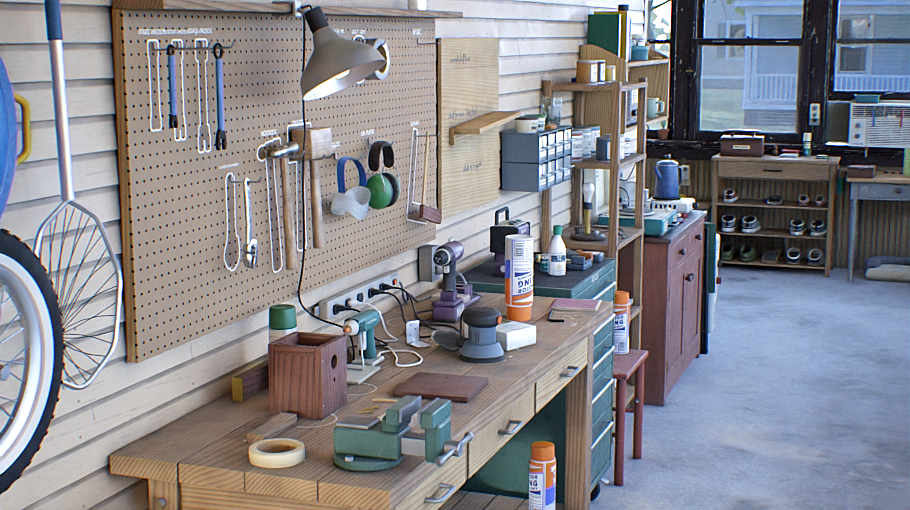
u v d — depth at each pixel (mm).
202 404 2907
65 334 2342
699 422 5762
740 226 9765
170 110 2587
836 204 9493
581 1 5841
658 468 5153
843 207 9481
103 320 2530
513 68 4944
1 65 2131
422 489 2649
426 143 3920
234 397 2935
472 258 4629
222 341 2971
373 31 3606
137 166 2560
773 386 6348
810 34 9361
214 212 2850
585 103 5880
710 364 6770
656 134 9922
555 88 5292
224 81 2857
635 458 5264
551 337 3547
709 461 5237
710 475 5072
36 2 2282
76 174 2425
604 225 5973
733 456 5299
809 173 9099
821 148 9407
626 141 5623
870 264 9105
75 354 2457
